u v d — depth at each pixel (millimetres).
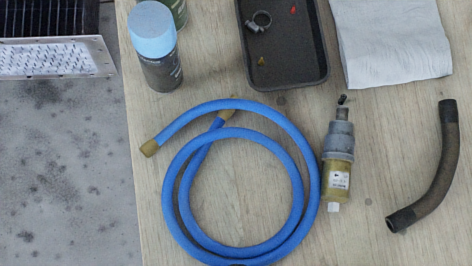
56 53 1441
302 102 844
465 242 796
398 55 844
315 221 800
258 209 803
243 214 801
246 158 821
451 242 796
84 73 1567
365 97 848
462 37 875
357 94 849
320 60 846
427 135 835
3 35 1410
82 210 1499
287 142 828
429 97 849
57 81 1587
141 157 819
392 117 840
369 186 814
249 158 821
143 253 785
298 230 784
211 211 801
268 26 864
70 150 1539
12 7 1424
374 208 806
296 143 828
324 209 805
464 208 808
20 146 1539
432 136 834
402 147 829
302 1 881
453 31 877
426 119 841
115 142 1546
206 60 858
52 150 1538
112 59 1606
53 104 1570
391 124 838
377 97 848
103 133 1552
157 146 809
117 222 1492
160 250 786
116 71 1566
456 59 865
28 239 1477
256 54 857
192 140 801
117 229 1488
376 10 872
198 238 778
